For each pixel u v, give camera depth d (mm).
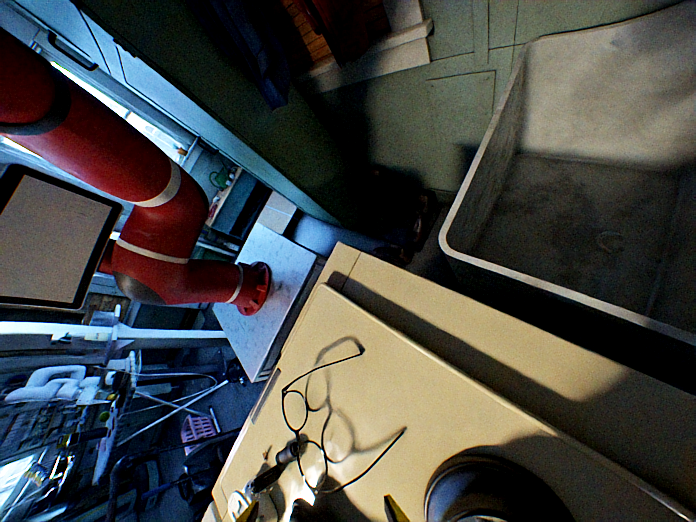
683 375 324
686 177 349
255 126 767
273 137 839
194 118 756
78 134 136
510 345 204
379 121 869
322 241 1718
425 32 432
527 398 181
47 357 1549
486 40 414
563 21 314
